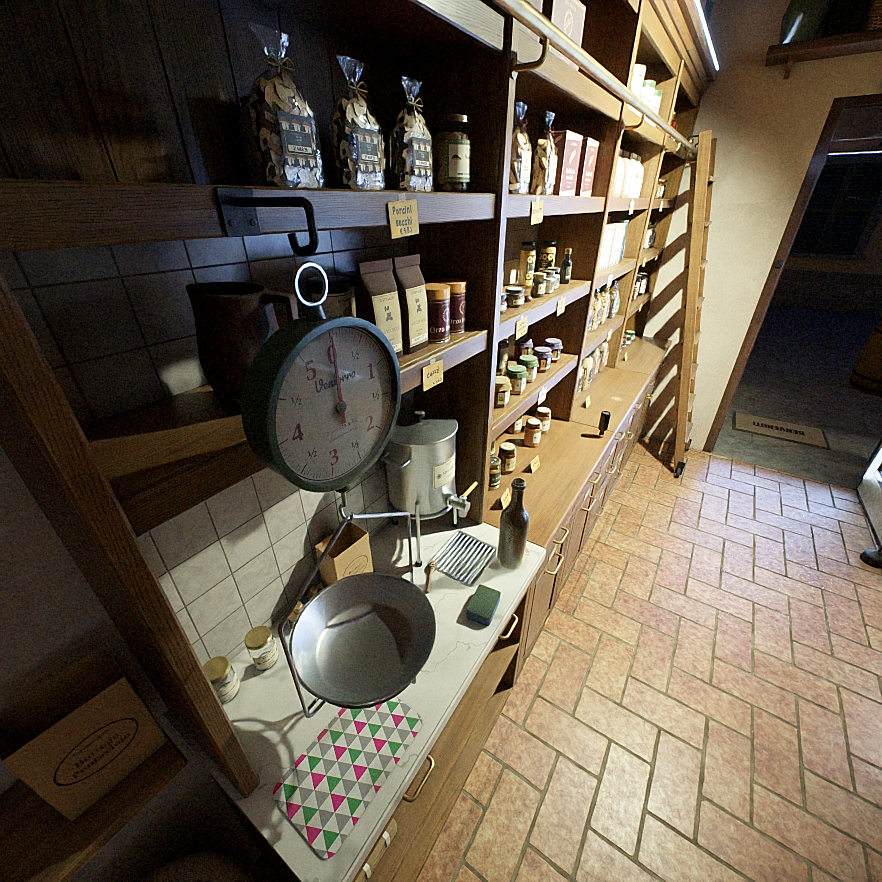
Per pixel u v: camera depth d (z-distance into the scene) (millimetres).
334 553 1133
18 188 319
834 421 3945
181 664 548
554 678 1824
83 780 620
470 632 1034
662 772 1522
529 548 1284
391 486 1157
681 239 2962
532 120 1438
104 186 360
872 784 1488
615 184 1796
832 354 5673
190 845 1050
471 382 1154
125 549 448
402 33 754
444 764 1202
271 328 616
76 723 586
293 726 849
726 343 3073
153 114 573
